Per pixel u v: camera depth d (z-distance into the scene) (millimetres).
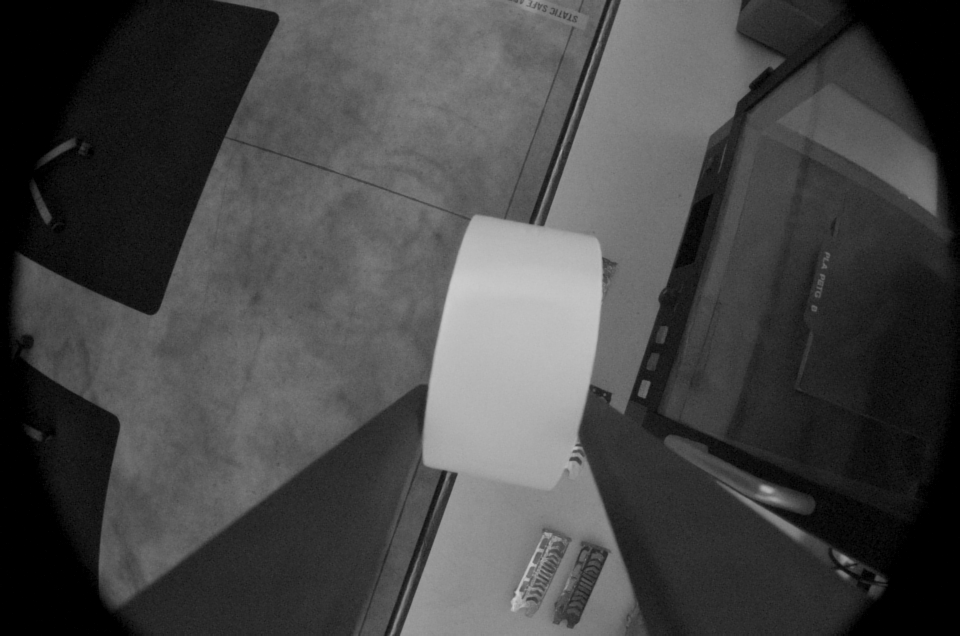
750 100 413
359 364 1291
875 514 158
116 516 1244
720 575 65
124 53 1296
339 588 67
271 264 1293
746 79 551
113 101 1289
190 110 1298
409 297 1303
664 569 68
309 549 73
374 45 1328
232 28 1312
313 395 1283
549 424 129
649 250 537
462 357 127
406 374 1295
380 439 115
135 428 1259
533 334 127
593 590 520
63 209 1270
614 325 533
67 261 1265
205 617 56
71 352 1258
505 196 1324
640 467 99
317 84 1317
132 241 1276
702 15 553
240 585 63
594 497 524
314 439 1279
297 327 1289
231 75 1306
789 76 350
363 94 1321
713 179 477
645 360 502
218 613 57
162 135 1292
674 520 80
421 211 1313
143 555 1243
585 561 521
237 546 72
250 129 1305
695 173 543
